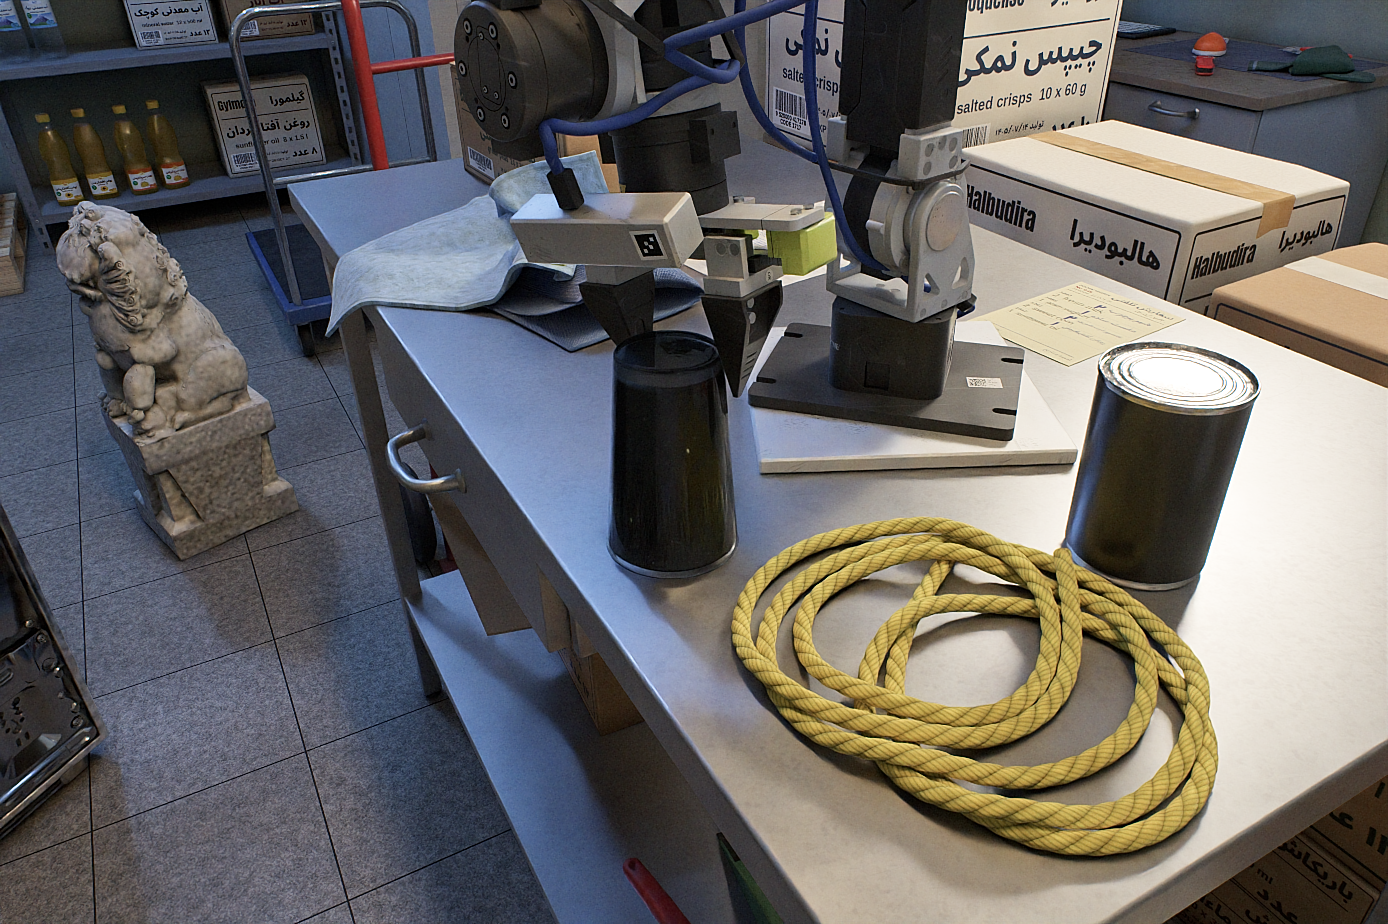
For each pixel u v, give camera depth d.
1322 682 0.475
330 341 2.882
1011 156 1.124
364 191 1.200
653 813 1.185
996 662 0.491
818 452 0.642
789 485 0.631
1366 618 0.513
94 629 1.826
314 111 3.889
